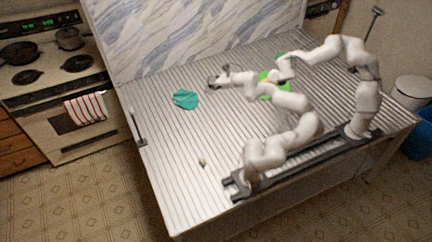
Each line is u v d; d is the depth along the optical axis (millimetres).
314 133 1273
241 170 1682
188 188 1671
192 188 1671
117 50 2090
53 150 2597
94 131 2651
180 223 1553
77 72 2242
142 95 2196
